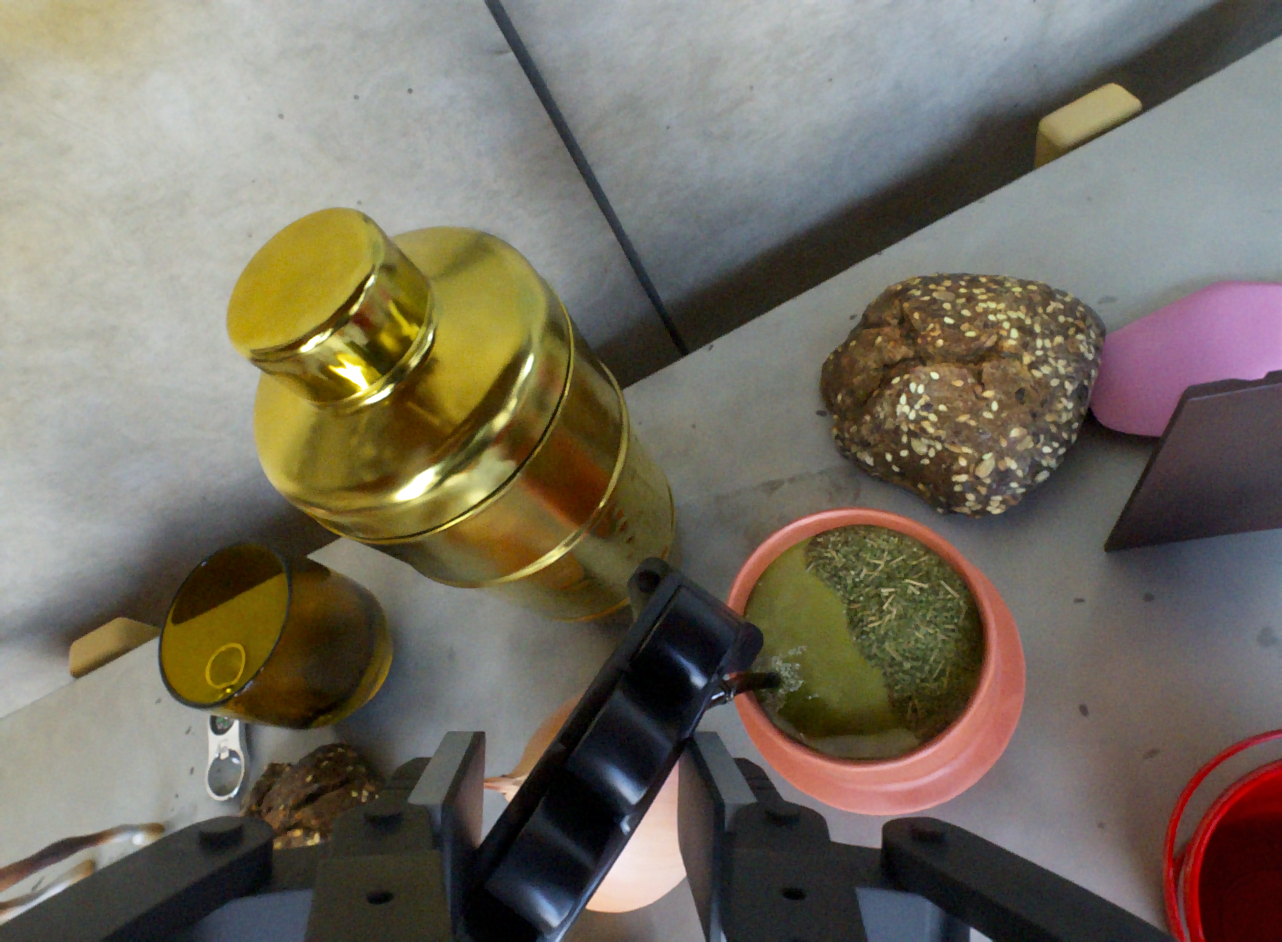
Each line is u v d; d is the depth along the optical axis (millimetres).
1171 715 260
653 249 499
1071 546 297
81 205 354
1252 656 260
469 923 115
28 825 424
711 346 402
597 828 122
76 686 460
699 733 139
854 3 404
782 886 72
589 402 217
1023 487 296
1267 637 261
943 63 455
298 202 392
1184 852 239
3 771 449
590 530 235
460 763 120
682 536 359
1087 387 295
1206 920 235
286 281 178
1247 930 232
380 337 176
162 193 363
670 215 481
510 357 187
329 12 325
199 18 311
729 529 352
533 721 345
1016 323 299
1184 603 274
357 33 336
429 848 88
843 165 496
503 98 384
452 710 362
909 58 444
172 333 428
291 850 95
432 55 355
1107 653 276
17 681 656
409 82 362
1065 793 262
